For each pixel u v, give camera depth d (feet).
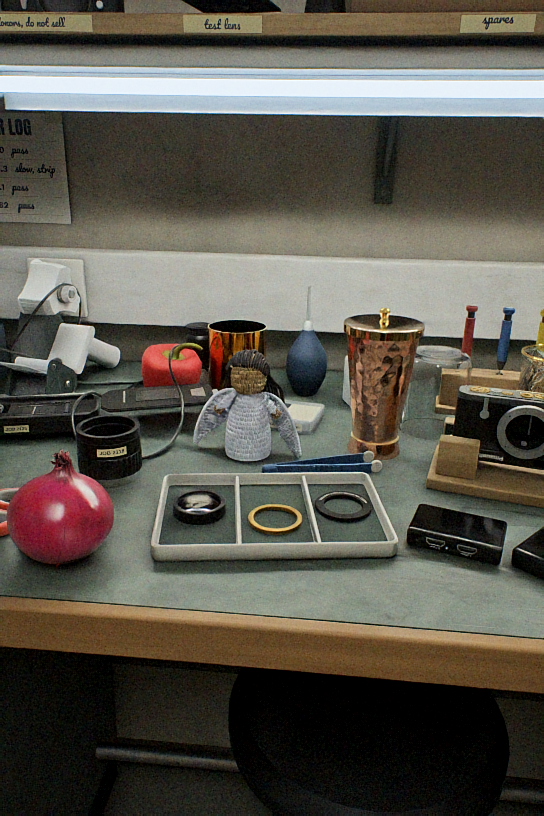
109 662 3.922
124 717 4.322
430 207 3.050
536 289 2.981
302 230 3.142
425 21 2.119
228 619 1.502
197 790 4.248
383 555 1.738
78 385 3.052
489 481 2.106
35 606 1.534
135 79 2.384
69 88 2.409
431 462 2.241
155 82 2.373
